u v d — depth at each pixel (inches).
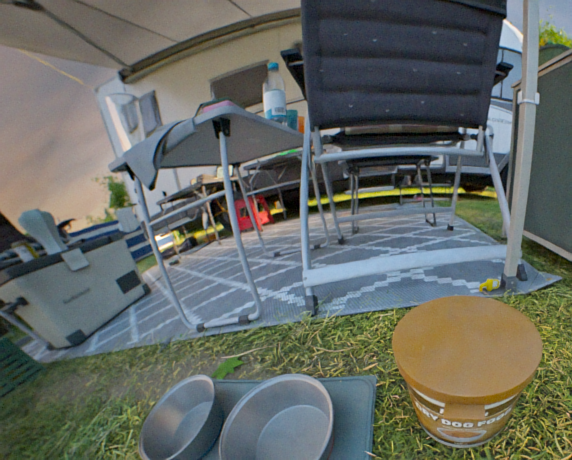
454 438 8.62
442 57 13.54
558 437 9.70
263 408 8.96
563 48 15.24
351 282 23.44
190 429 7.07
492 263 28.80
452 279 24.21
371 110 16.10
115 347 9.82
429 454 9.16
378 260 19.47
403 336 8.13
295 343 14.15
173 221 55.84
